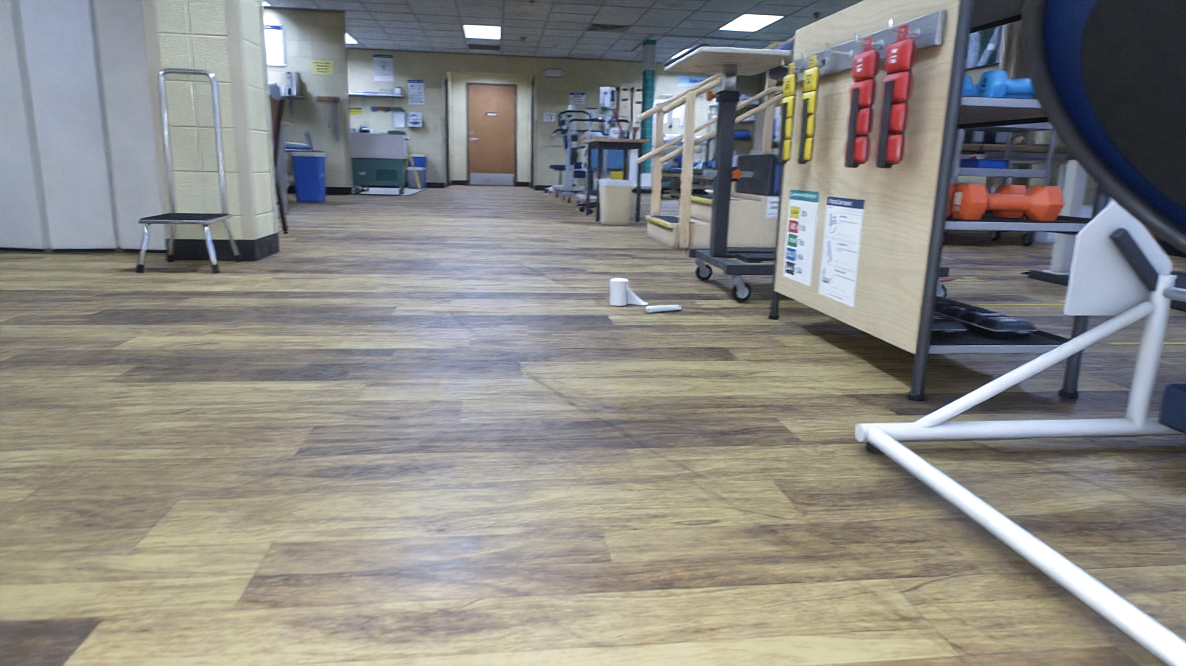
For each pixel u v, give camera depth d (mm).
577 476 1221
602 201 6481
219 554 952
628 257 4186
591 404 1591
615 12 9762
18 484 1135
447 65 13777
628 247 4704
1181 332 2525
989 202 1672
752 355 2049
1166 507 1165
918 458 1204
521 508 1102
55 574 896
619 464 1274
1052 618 863
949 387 1793
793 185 2366
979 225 1633
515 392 1659
